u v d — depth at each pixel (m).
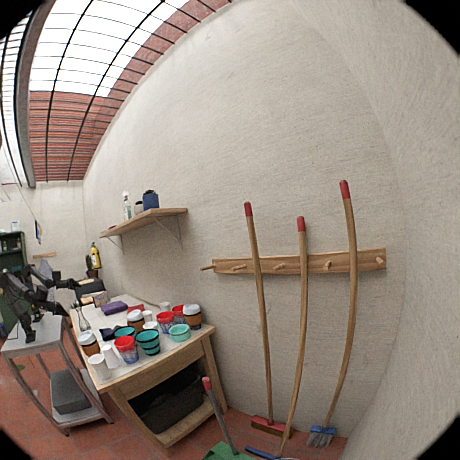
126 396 0.449
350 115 0.376
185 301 0.966
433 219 0.164
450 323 0.082
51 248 2.348
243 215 0.667
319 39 0.330
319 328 0.520
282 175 0.553
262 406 0.709
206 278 0.832
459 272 0.084
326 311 0.503
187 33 0.724
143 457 0.381
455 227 0.097
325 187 0.473
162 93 0.919
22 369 0.711
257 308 0.674
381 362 0.360
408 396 0.110
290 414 0.422
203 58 0.676
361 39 0.125
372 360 0.385
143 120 1.083
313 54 0.373
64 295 2.421
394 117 0.210
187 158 0.820
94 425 0.526
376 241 0.394
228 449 0.472
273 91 0.510
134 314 0.796
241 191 0.659
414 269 0.267
